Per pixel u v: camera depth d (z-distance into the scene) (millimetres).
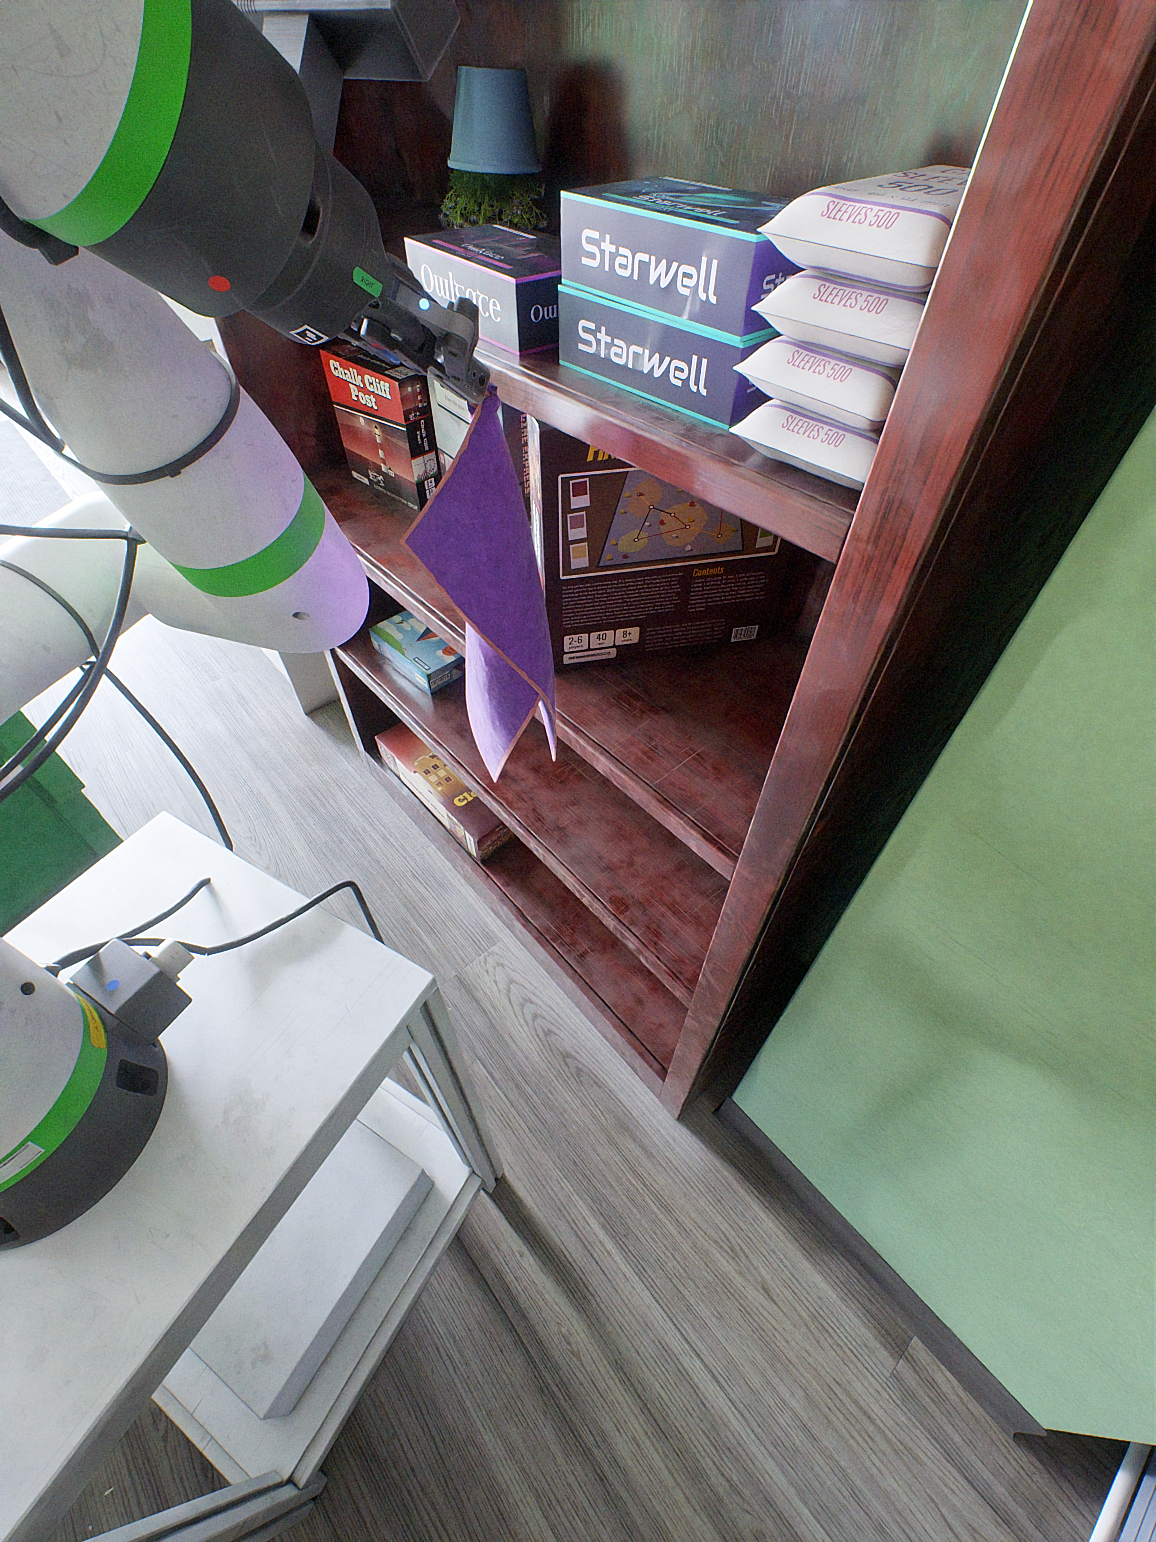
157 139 219
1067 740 411
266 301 296
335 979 552
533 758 1186
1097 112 231
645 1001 1232
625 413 488
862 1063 765
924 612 411
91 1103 432
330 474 1202
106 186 222
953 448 315
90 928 583
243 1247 454
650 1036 1190
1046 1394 820
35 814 1395
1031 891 483
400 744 1542
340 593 568
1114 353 366
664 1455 919
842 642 416
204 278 264
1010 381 296
